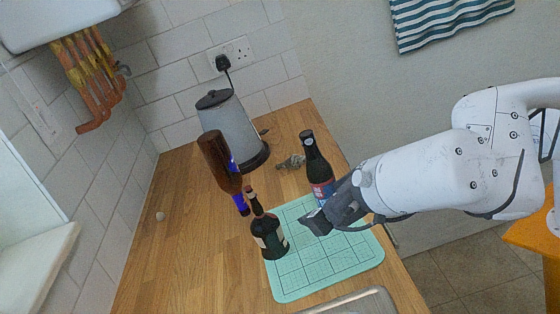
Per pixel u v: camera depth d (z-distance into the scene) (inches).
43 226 34.93
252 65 58.32
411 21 55.19
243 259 35.60
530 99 17.50
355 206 20.45
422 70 62.08
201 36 55.77
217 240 39.17
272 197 42.20
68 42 40.18
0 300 28.35
